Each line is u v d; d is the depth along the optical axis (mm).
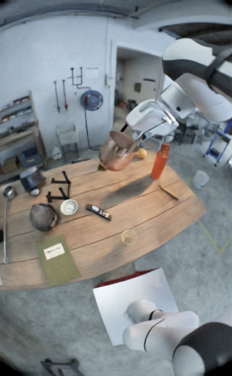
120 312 401
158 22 555
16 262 385
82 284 952
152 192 732
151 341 108
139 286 511
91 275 412
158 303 428
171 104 230
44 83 1294
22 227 517
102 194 705
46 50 878
